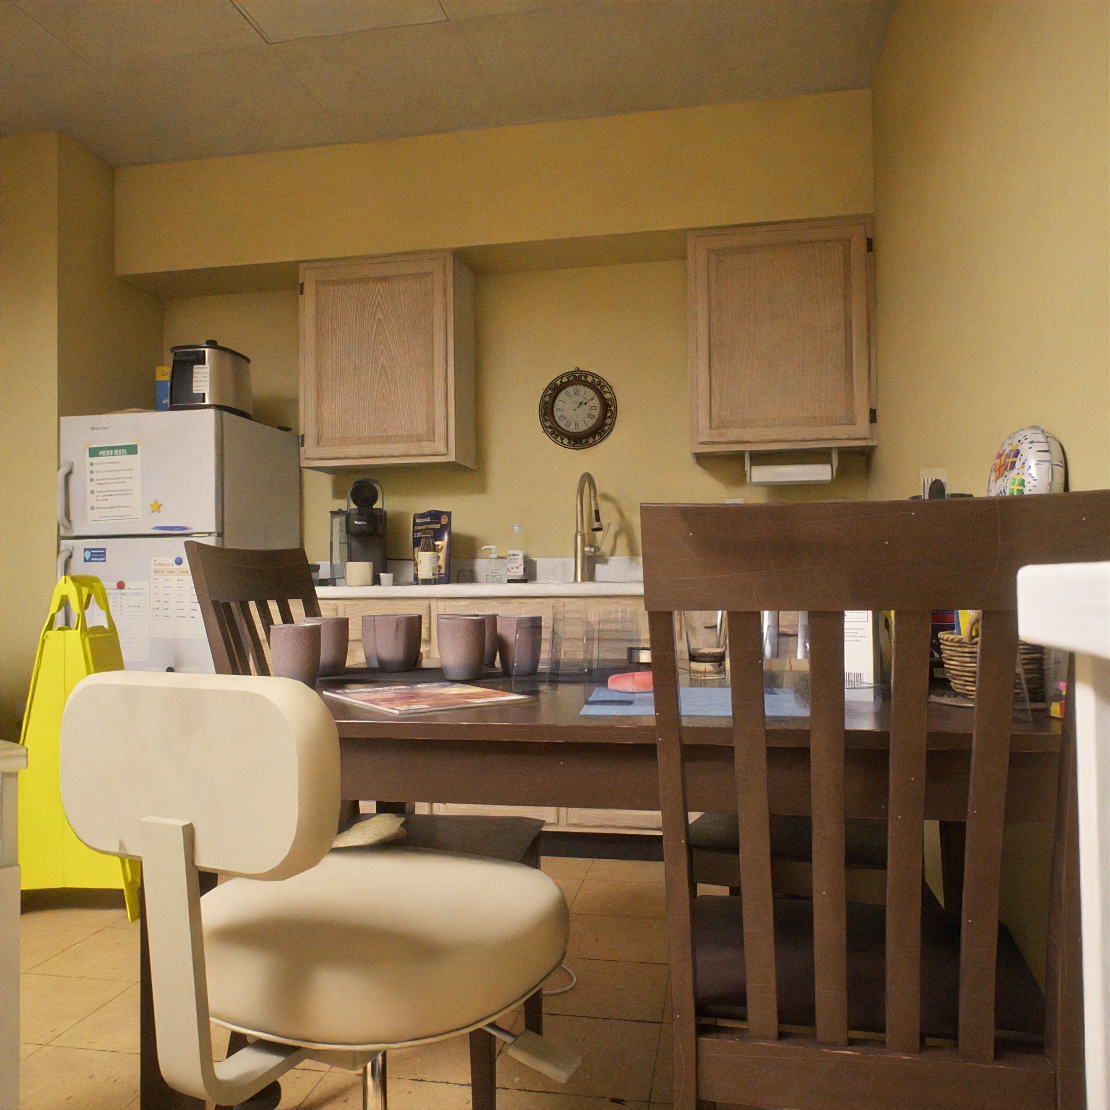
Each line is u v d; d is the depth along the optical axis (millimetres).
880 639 1380
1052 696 1252
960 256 2062
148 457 3330
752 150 3311
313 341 3623
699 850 1693
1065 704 906
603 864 3086
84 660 2621
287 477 3819
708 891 2807
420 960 911
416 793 1150
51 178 3479
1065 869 909
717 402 3326
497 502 3803
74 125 3444
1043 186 1518
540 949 1015
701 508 902
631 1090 1719
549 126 3455
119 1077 1786
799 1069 985
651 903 2709
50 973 2270
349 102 3303
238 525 3432
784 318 3286
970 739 1012
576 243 3488
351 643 3262
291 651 1470
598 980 2193
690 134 3355
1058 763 1013
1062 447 1452
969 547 849
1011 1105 939
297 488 3906
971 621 1185
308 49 2972
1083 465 1368
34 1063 1842
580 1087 1731
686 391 3668
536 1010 1870
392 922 988
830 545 871
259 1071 899
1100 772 349
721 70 3123
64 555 3342
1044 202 1515
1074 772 893
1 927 1011
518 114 3401
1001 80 1736
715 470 3639
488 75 3138
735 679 936
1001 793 909
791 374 3276
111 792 870
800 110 3283
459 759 1141
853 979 1100
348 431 3587
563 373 3750
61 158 3496
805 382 3267
